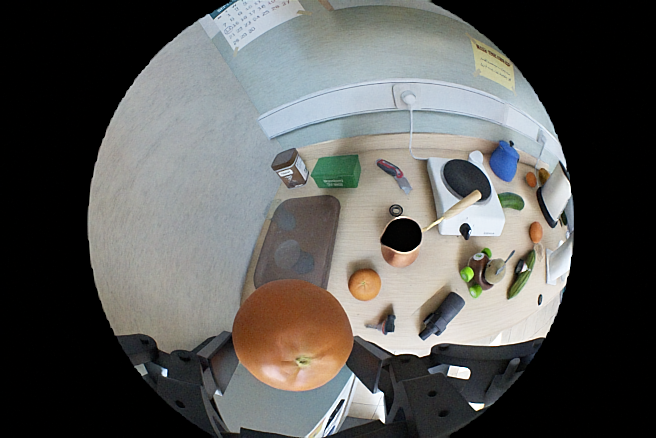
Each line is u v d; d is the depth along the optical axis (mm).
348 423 387
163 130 138
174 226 213
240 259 402
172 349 115
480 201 217
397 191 380
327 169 417
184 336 170
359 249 339
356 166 405
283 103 396
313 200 442
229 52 170
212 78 199
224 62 199
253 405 119
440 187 279
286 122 432
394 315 228
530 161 174
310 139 531
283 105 381
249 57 215
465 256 240
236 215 395
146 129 89
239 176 397
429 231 300
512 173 206
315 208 437
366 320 257
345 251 348
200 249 279
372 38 163
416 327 216
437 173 298
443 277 243
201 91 191
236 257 389
